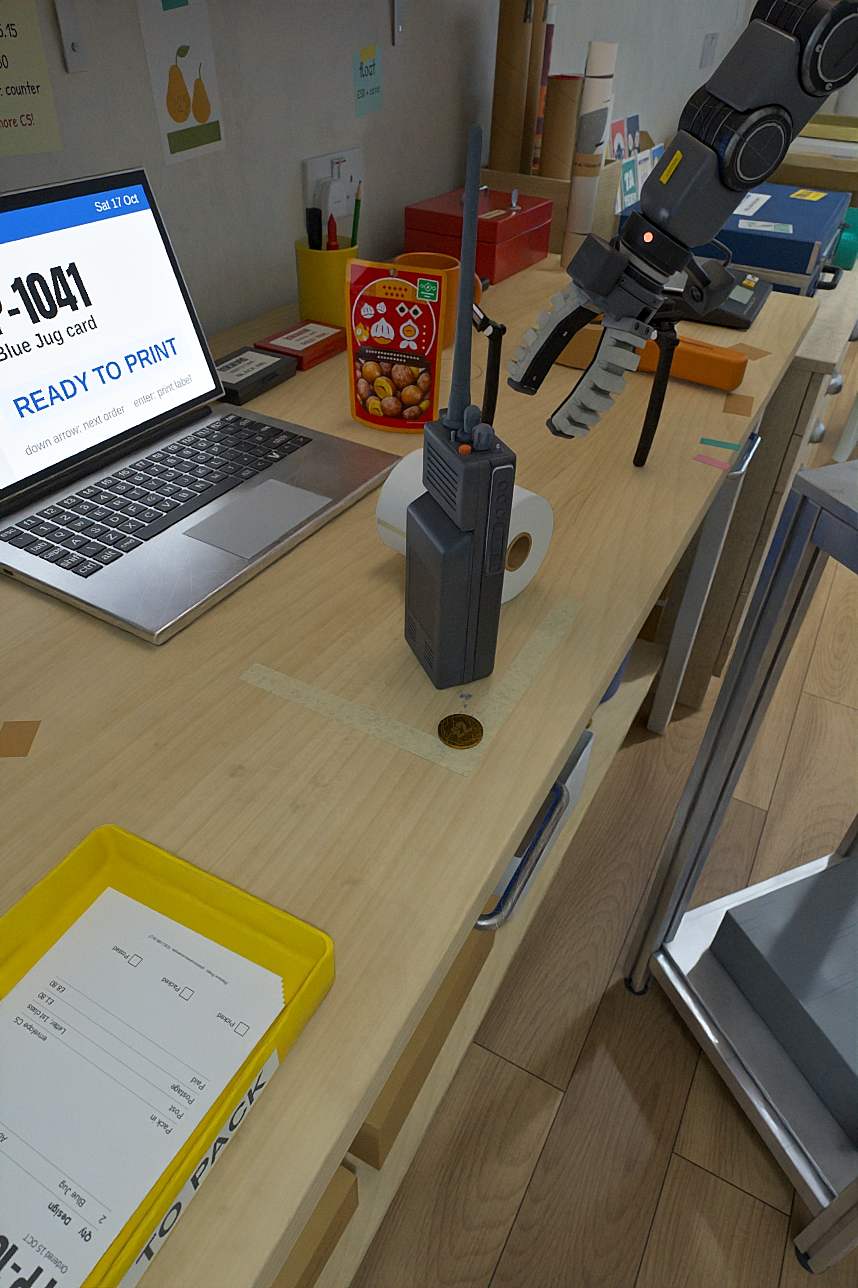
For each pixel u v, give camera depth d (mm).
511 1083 1212
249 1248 303
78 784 470
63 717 511
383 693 537
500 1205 1092
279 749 496
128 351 749
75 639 569
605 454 818
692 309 1132
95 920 398
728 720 939
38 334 678
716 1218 1089
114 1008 365
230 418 820
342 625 592
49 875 388
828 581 2266
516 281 1269
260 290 1125
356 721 516
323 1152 328
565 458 808
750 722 941
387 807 465
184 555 631
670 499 752
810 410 1395
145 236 753
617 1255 1053
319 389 920
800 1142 1026
